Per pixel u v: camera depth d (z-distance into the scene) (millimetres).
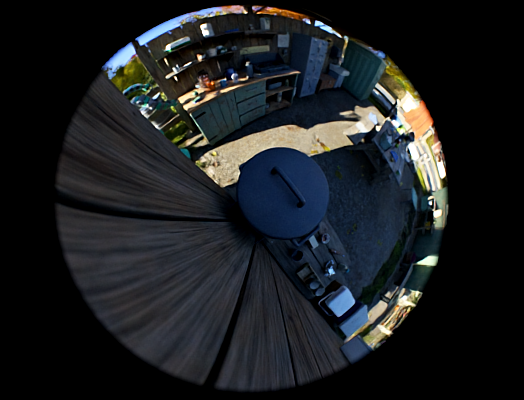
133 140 110
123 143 85
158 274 63
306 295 720
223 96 1104
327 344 147
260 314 132
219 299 101
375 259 1225
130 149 99
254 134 1853
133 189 85
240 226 538
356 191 1523
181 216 159
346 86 1887
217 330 59
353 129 1288
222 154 1825
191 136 1979
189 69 835
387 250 1197
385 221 1333
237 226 478
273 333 102
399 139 737
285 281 561
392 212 1331
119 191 64
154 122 1709
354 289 1172
